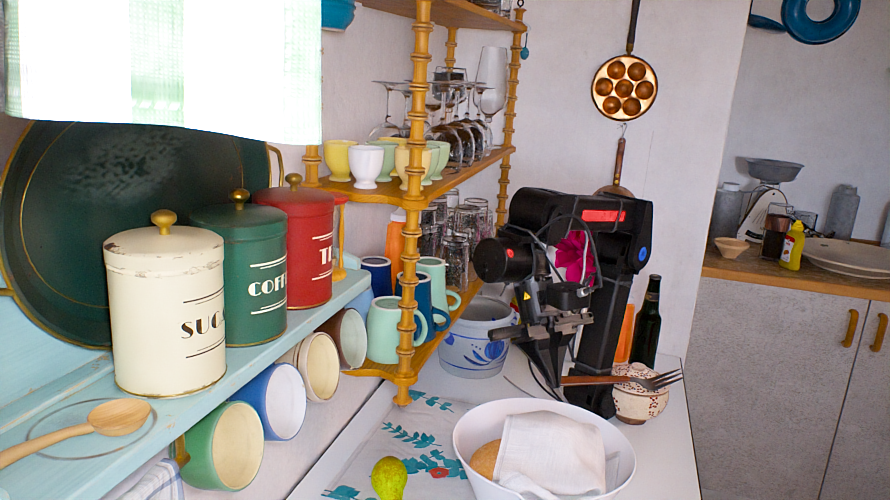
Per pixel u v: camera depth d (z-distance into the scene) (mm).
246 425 675
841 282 1923
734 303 2006
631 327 1548
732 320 2020
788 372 2015
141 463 461
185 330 508
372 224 1228
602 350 1118
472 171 1148
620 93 1504
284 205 677
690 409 2127
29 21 149
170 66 174
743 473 2134
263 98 170
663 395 1256
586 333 1138
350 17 772
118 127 567
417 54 819
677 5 1439
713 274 1981
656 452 1206
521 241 890
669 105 1496
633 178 1558
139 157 595
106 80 162
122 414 485
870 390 1965
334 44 972
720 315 2026
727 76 1449
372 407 1291
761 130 2406
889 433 1982
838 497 2072
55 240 517
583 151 1573
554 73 1545
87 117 159
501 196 1539
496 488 871
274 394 765
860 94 2294
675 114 1497
